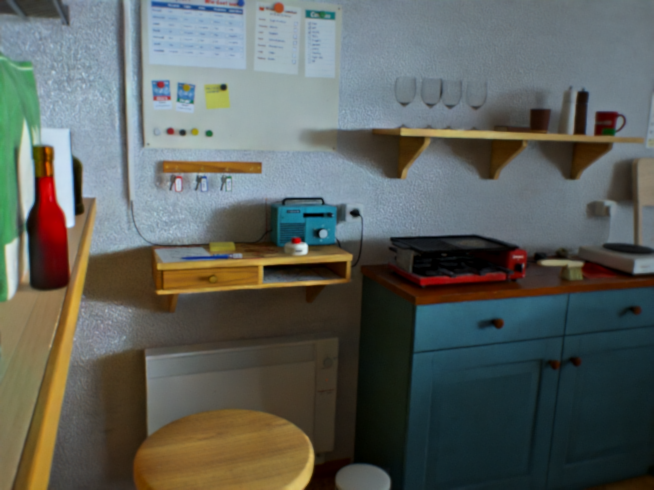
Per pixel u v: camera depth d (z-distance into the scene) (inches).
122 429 75.85
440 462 74.75
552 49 87.56
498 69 85.00
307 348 79.20
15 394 18.92
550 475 82.02
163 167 70.92
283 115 74.92
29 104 35.35
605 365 81.69
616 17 90.50
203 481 37.34
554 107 89.70
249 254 69.65
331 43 75.28
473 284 74.72
